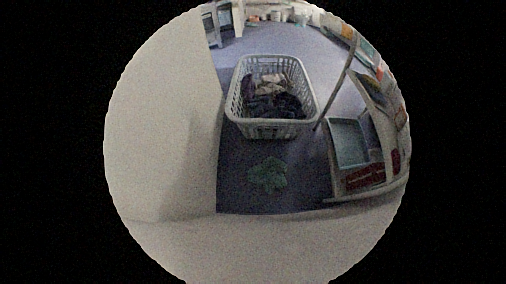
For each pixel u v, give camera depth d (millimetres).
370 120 775
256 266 78
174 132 255
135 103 120
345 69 317
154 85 161
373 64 1011
